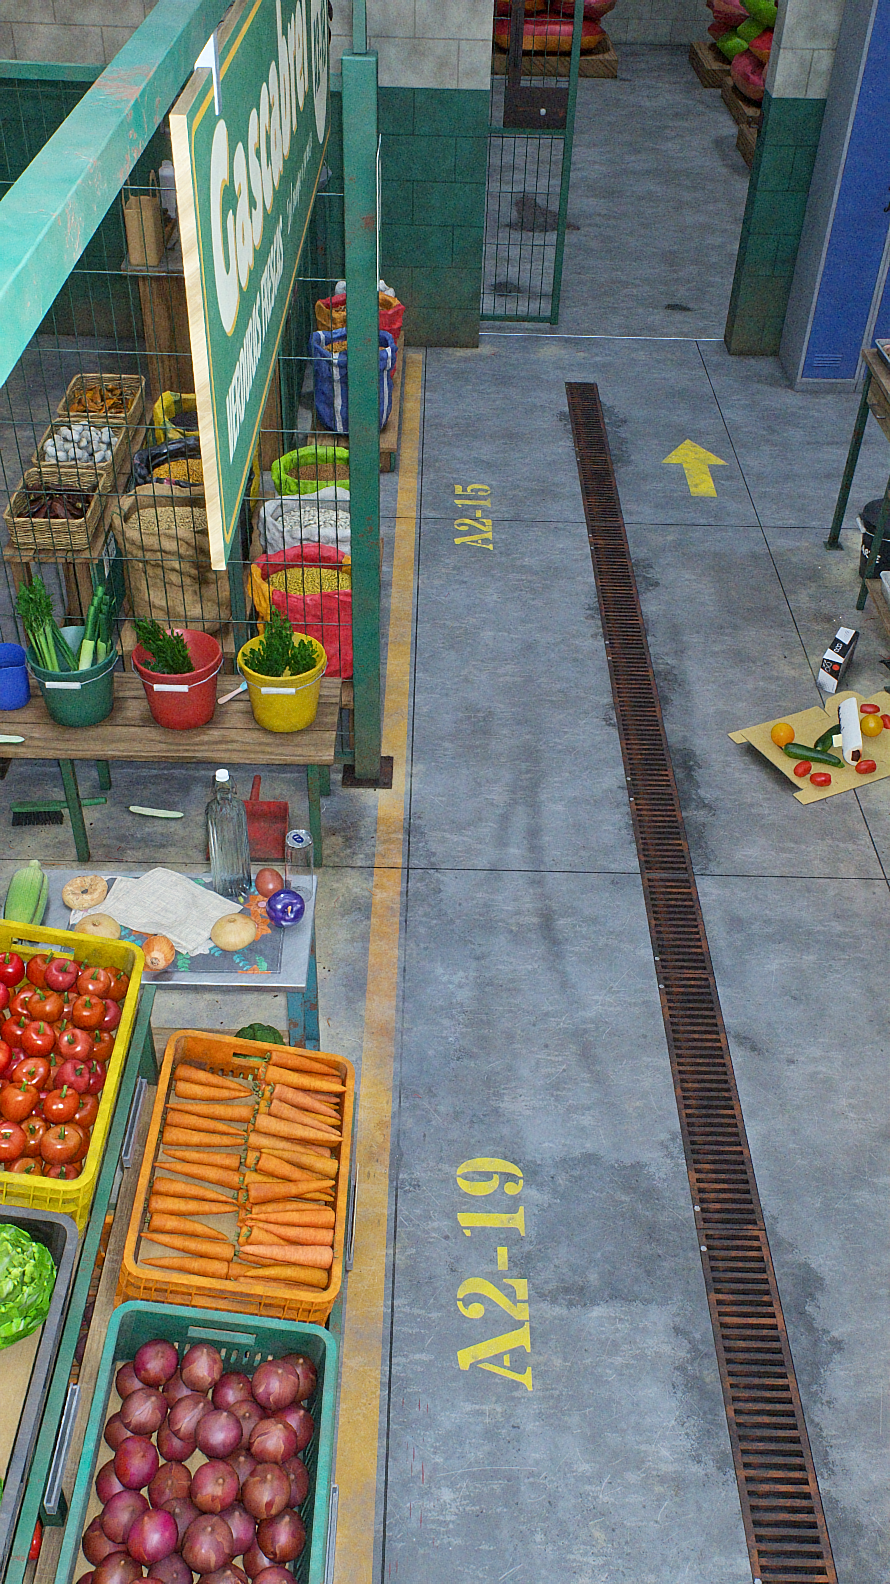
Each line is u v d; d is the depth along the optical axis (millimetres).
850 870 4156
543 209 8997
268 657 3829
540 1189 3261
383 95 6446
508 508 5860
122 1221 2497
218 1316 2226
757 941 3914
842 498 5566
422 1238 3152
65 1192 2112
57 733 3875
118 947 2480
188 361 5754
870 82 5999
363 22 3090
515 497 5938
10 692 3908
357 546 3887
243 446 1300
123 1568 1942
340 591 4210
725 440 6426
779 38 6349
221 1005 3673
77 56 6353
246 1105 2627
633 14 12619
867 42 5904
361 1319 2997
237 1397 2244
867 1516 2716
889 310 6616
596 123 10644
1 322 540
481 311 7594
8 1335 1935
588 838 4235
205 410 1111
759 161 6666
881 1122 3441
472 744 4584
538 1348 2957
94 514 4143
